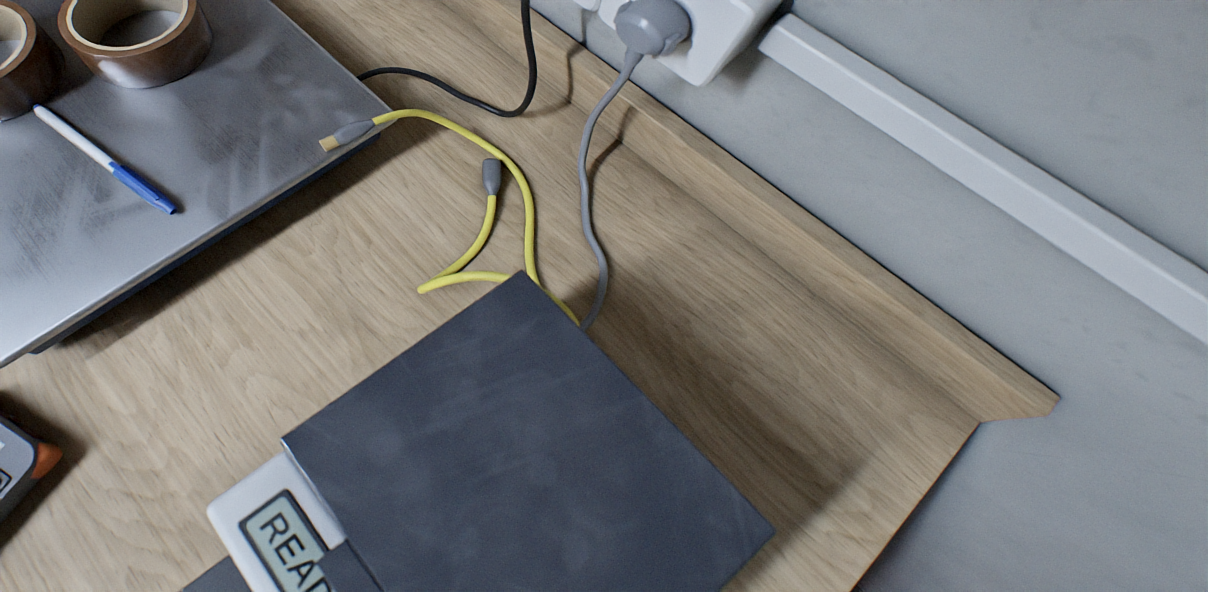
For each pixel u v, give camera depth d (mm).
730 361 484
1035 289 389
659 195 553
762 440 457
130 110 520
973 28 320
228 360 475
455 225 534
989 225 384
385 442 332
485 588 301
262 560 338
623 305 504
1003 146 342
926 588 750
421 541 310
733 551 311
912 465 451
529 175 560
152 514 425
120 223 471
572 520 316
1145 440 399
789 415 466
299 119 520
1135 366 372
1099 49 286
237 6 579
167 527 421
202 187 487
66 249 460
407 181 554
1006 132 341
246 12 575
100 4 540
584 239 531
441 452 330
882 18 351
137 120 516
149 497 430
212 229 471
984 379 435
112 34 559
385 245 524
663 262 522
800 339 494
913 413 469
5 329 431
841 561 421
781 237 498
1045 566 556
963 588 686
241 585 358
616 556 309
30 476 414
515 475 326
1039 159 337
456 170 560
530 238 523
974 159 341
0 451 415
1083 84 300
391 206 541
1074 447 446
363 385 346
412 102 595
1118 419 404
